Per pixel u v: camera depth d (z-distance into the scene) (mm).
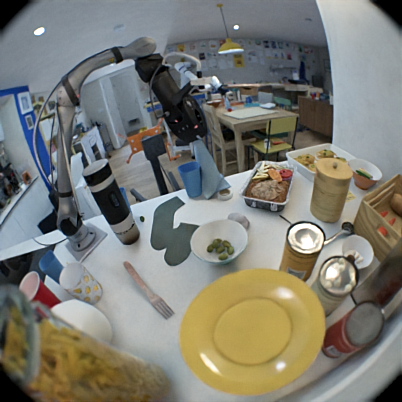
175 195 655
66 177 414
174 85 431
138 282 372
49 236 598
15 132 1211
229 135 2364
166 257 444
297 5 1165
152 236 511
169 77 419
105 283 401
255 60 4155
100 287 380
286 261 307
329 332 192
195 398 173
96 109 3970
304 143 2934
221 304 248
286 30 2593
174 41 3282
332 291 197
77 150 2744
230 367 166
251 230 468
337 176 351
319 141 2938
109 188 401
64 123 355
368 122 443
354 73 394
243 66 4223
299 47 3963
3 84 671
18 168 1427
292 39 3437
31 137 1433
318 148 695
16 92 1006
